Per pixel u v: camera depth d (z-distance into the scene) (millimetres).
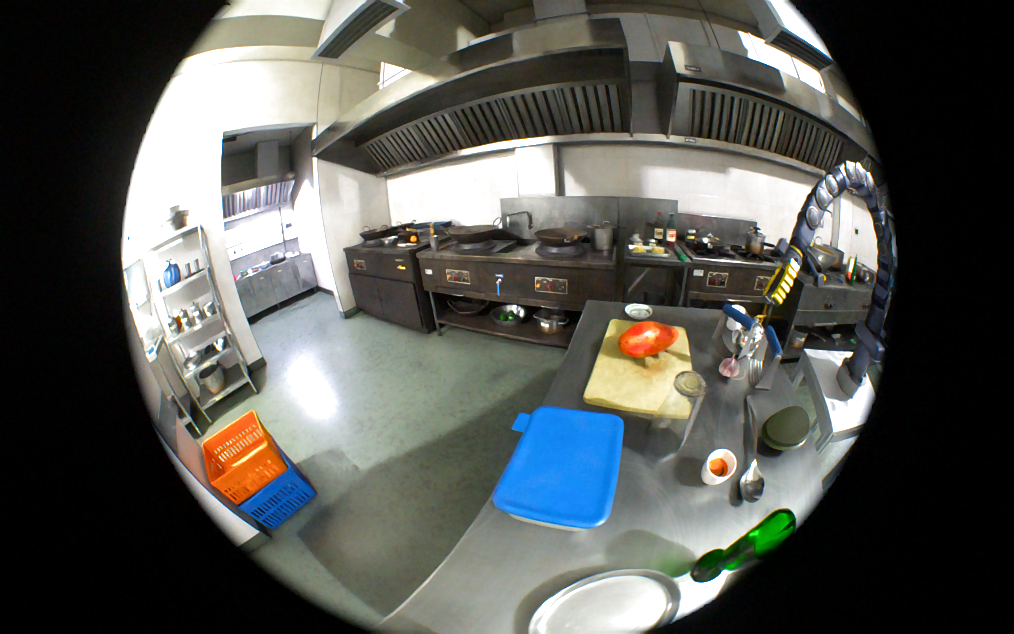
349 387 1650
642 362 537
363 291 2700
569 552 170
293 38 557
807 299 867
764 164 1332
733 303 1737
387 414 1431
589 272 1593
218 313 1013
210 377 820
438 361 2050
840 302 616
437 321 2393
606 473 233
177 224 573
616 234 2082
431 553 538
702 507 164
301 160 3136
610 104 1612
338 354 2083
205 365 784
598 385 493
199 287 992
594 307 874
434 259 2116
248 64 839
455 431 1334
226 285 1326
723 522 113
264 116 1387
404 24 1060
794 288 1004
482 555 174
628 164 2009
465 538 202
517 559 167
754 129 1098
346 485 816
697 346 560
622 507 226
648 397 427
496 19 1869
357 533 538
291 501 497
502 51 1040
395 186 3240
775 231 1450
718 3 652
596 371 538
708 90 1087
